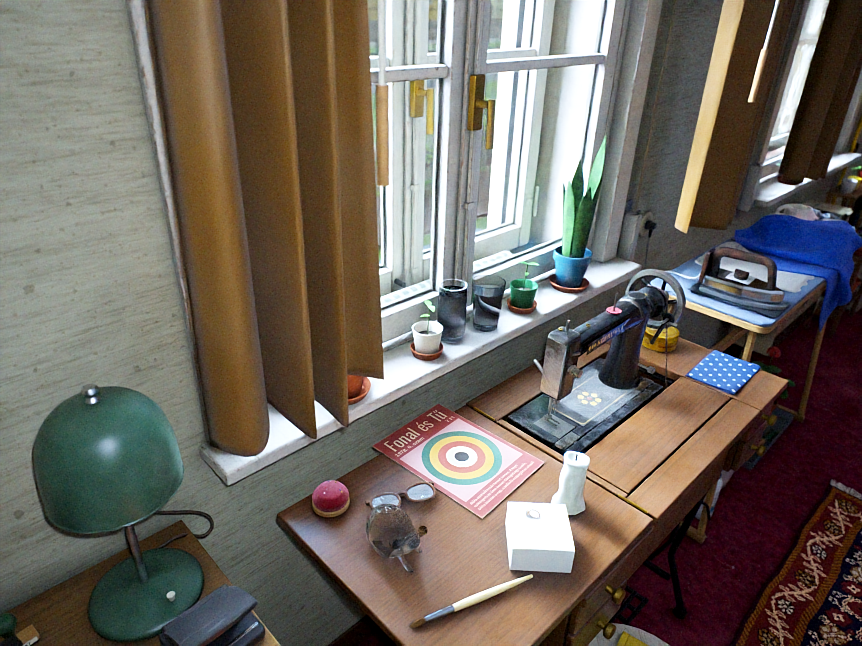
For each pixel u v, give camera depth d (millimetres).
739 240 2091
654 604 1837
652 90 1735
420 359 1355
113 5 754
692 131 2009
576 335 1212
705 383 1504
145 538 1050
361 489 1154
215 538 1189
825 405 2775
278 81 659
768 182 2782
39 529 932
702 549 2027
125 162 829
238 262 714
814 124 2123
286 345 840
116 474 751
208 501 1143
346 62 791
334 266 791
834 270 1930
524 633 903
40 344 837
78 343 872
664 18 1642
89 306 864
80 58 750
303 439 1120
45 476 746
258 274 835
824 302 1946
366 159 842
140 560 913
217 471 1049
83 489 742
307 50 696
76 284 841
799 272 1900
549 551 978
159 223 891
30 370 840
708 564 1973
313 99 716
